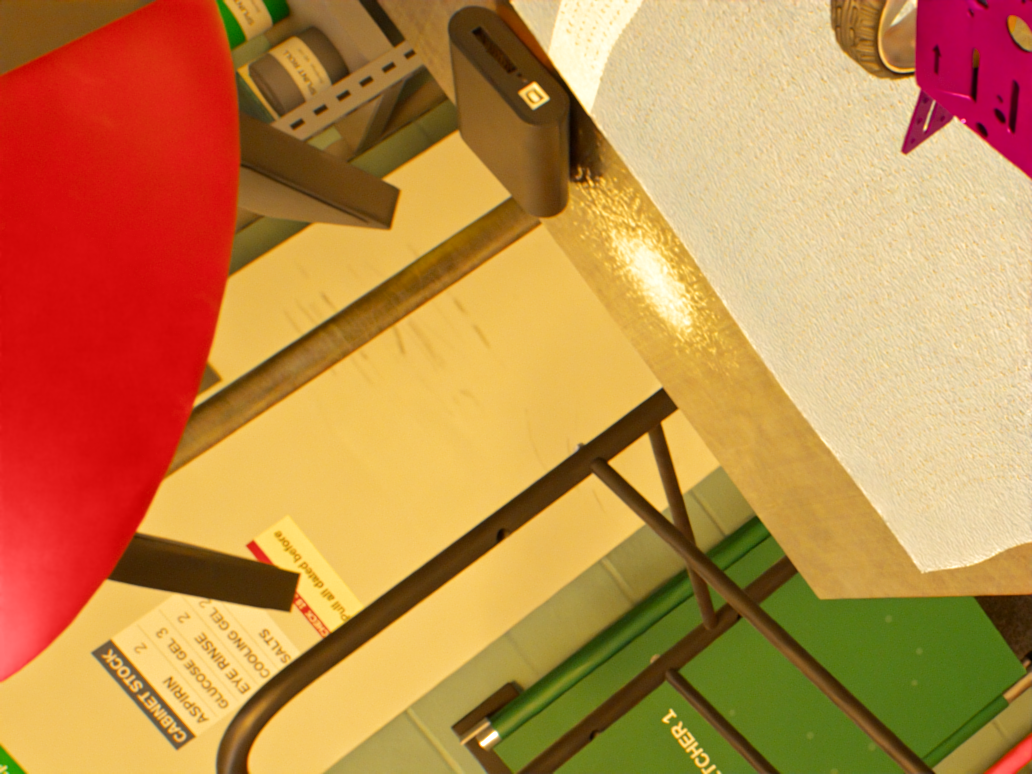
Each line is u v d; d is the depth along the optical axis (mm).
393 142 2902
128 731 2374
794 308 890
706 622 2228
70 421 133
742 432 1093
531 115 939
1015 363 743
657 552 3052
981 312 737
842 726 2984
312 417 2475
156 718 2387
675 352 1093
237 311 2442
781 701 2952
